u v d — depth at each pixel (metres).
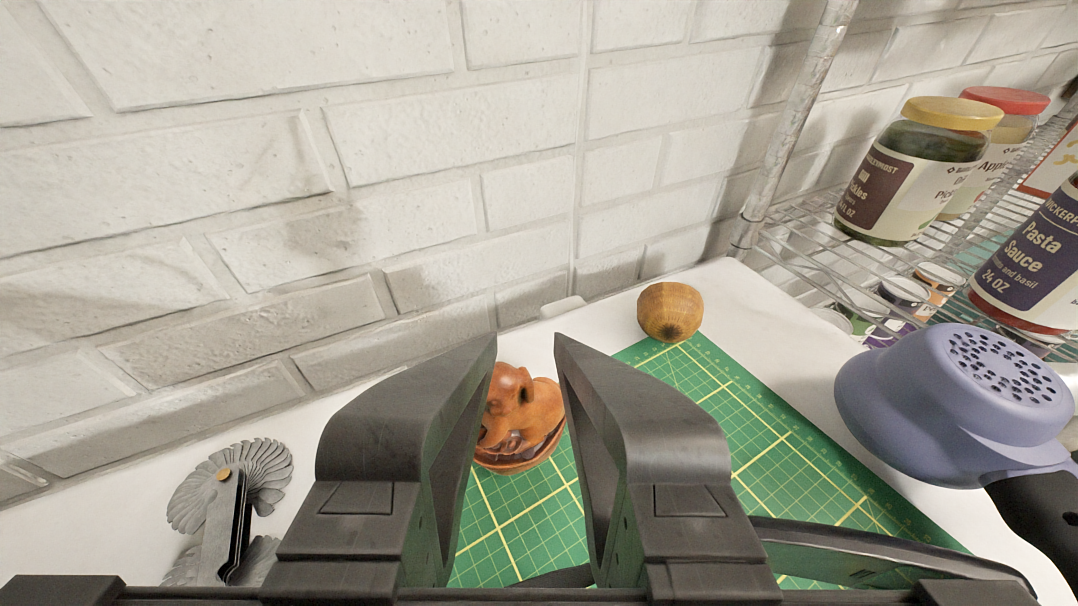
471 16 0.277
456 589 0.057
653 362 0.318
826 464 0.251
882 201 0.421
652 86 0.376
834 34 0.359
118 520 0.239
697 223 0.550
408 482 0.068
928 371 0.205
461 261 0.406
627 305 0.374
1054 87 0.783
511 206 0.391
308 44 0.248
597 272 0.514
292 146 0.279
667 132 0.425
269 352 0.375
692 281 0.399
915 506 0.233
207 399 0.377
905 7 0.456
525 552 0.218
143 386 0.342
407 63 0.277
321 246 0.333
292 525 0.060
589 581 0.178
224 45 0.232
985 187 0.454
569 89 0.341
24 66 0.205
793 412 0.280
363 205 0.326
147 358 0.327
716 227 0.568
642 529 0.061
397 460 0.067
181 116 0.247
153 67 0.225
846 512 0.229
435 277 0.405
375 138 0.298
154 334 0.319
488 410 0.208
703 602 0.054
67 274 0.268
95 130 0.234
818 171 0.592
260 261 0.318
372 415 0.072
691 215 0.525
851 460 0.253
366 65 0.268
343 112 0.279
